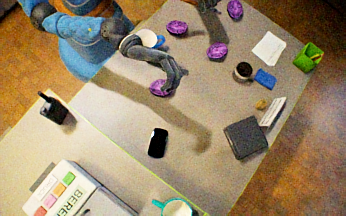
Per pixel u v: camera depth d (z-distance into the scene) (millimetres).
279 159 1790
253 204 1679
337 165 1825
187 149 982
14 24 1866
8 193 691
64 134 763
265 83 1088
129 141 966
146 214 724
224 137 1012
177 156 970
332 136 1890
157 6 2048
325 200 1737
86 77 1683
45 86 1754
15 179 706
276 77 1118
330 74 2052
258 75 1096
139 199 734
